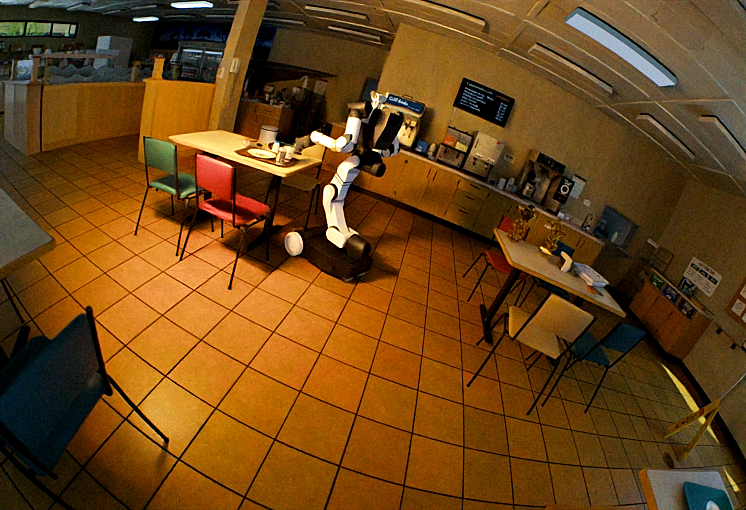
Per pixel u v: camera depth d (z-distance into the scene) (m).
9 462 0.341
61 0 2.703
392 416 1.409
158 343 1.254
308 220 3.194
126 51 5.047
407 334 2.059
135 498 0.601
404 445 1.266
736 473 0.995
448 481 1.125
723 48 0.768
